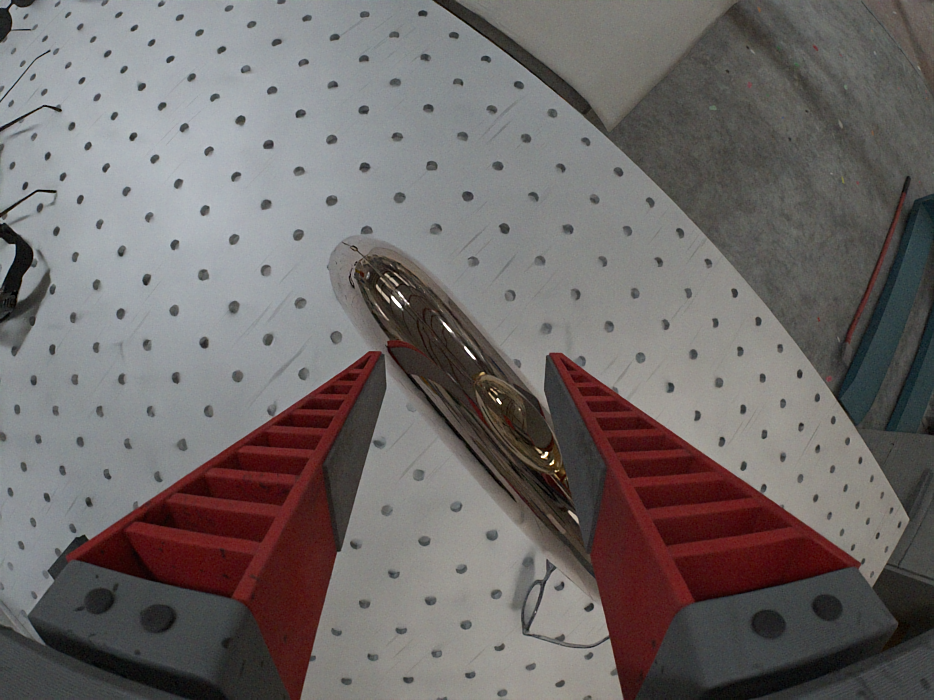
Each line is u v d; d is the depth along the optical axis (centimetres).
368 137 51.1
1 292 39.8
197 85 49.0
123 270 47.0
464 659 49.1
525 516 14.7
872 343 144.6
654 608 5.7
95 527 44.7
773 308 147.9
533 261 52.5
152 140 48.1
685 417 53.7
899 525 58.7
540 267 52.5
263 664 5.2
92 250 46.5
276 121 50.0
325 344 49.4
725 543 6.1
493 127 52.9
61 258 45.9
